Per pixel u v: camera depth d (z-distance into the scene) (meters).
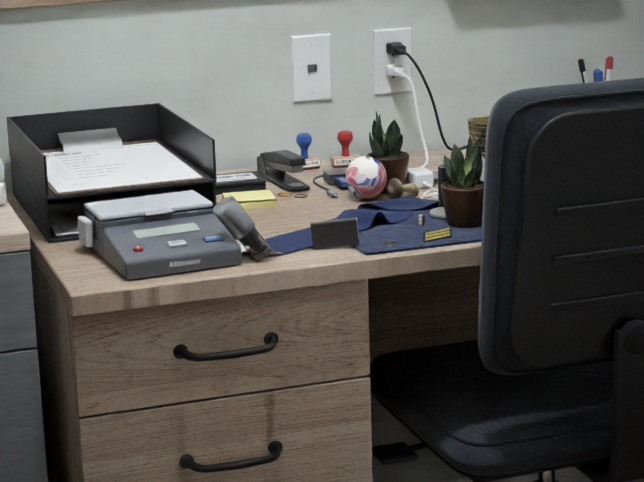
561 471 3.221
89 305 2.166
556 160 2.215
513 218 2.242
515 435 2.410
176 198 2.377
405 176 2.643
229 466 2.260
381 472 3.104
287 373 2.304
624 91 2.234
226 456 2.305
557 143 2.207
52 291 2.304
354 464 2.374
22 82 2.710
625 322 2.344
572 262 2.279
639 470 2.399
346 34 2.872
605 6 3.022
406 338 2.918
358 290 2.309
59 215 2.531
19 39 2.691
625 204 2.271
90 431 2.230
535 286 2.273
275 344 2.257
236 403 2.290
